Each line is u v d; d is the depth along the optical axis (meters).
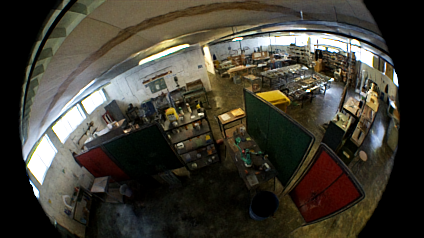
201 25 1.629
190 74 6.871
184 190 2.523
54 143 1.368
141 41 1.308
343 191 0.427
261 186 2.153
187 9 0.756
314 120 3.123
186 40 3.168
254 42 13.276
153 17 0.685
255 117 2.319
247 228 1.461
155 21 0.793
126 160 2.348
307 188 1.069
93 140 2.180
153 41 1.682
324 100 3.745
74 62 0.468
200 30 2.126
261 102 1.898
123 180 2.685
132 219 1.805
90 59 0.714
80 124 3.142
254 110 2.263
